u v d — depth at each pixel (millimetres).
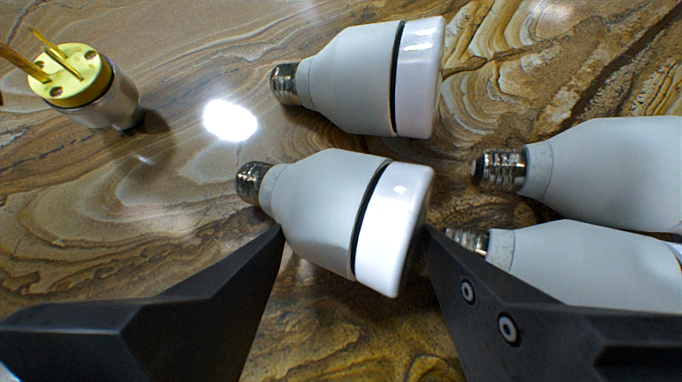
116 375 53
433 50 114
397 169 106
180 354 62
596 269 103
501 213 168
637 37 215
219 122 180
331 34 205
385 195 97
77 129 175
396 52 123
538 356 58
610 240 109
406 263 99
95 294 147
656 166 115
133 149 172
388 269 95
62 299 145
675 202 116
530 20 216
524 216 168
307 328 145
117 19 202
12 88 182
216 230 159
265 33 203
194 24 203
